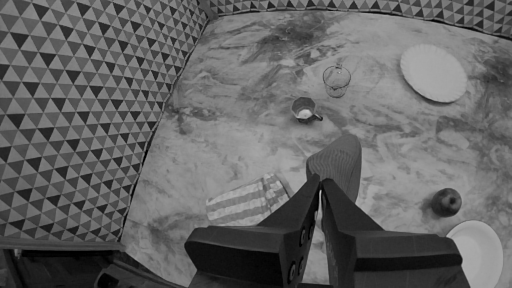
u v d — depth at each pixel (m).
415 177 0.415
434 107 0.447
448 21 0.495
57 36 0.335
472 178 0.363
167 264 0.525
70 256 1.072
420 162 0.421
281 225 0.072
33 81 0.316
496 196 0.327
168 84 0.727
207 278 0.058
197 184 0.580
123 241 0.596
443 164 0.400
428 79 0.464
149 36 0.591
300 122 0.532
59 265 0.994
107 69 0.485
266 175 0.492
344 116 0.518
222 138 0.605
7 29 0.235
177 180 0.605
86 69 0.430
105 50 0.473
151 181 0.636
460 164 0.384
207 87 0.693
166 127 0.691
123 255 1.486
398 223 0.397
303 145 0.526
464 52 0.456
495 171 0.343
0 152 0.267
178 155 0.634
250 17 0.763
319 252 0.431
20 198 0.314
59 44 0.346
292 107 0.512
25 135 0.319
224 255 0.052
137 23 0.536
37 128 0.340
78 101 0.437
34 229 0.346
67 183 0.428
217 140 0.608
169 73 0.726
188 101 0.699
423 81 0.467
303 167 0.508
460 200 0.318
